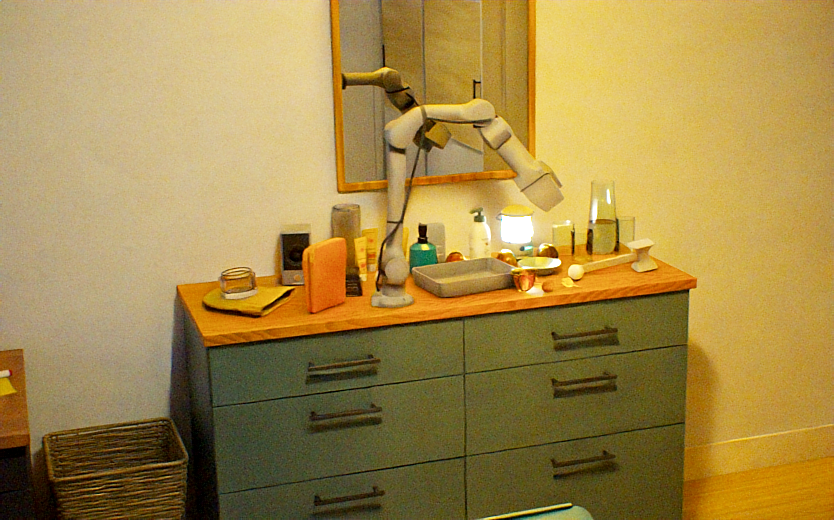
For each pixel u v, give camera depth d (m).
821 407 4.463
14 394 3.180
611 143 3.966
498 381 3.477
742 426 4.377
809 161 4.207
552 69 3.845
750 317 4.281
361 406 3.367
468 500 3.536
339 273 3.373
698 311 4.211
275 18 3.551
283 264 3.571
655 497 3.730
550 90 3.860
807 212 4.252
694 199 4.106
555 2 3.797
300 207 3.703
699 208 4.119
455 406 3.454
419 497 3.486
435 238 3.758
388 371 3.368
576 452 3.609
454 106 3.310
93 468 3.630
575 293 3.466
